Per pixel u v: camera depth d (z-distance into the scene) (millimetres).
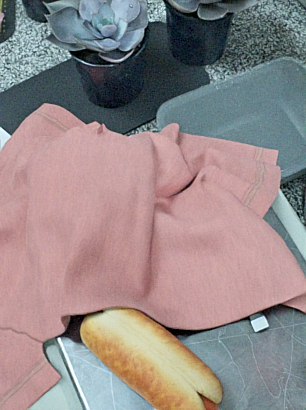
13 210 565
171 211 561
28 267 560
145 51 808
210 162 606
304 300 504
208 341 495
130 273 509
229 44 813
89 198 518
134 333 460
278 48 806
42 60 817
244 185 559
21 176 576
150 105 761
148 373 444
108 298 479
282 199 580
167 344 455
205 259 521
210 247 519
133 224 516
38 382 509
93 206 512
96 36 688
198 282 518
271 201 559
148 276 514
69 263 489
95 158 543
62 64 805
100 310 492
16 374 521
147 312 482
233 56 802
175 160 572
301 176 703
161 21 842
